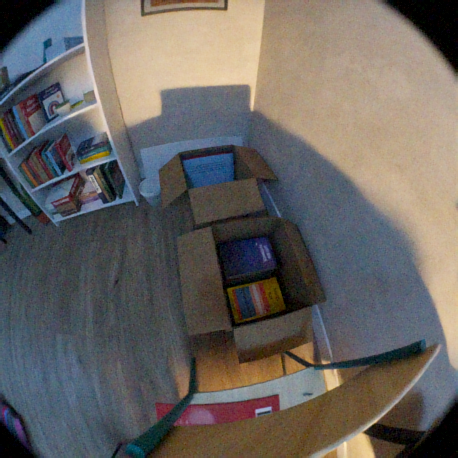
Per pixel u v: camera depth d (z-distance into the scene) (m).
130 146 1.080
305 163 0.714
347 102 0.370
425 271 0.239
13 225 1.087
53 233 1.061
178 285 0.931
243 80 0.865
